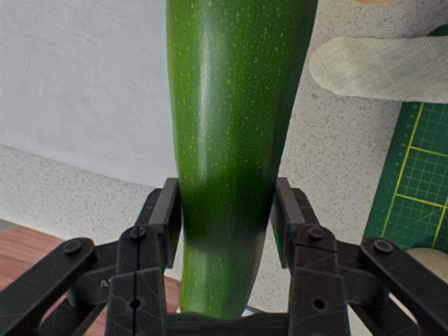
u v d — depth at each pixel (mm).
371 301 88
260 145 97
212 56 82
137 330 58
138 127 263
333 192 294
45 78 267
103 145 266
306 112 292
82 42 267
